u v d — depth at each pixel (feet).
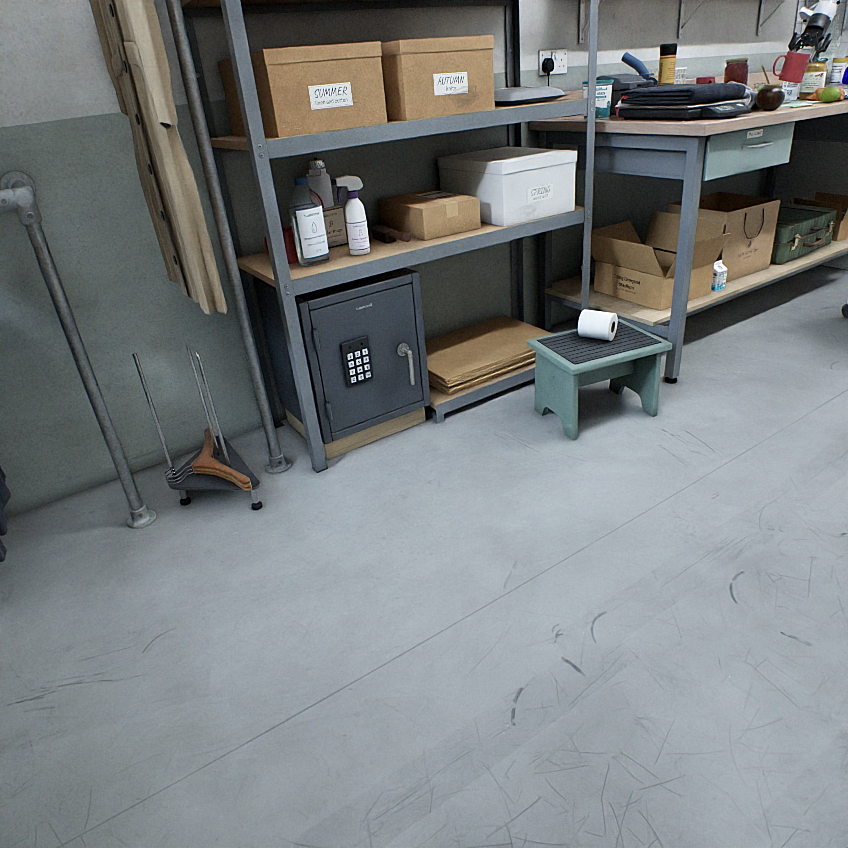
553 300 8.949
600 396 7.520
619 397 7.459
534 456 6.496
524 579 4.956
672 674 4.069
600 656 4.248
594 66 6.597
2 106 5.063
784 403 7.013
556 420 7.106
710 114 6.342
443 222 6.558
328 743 3.846
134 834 3.425
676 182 10.058
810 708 3.754
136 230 5.996
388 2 6.455
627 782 3.474
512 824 3.330
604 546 5.211
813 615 4.376
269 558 5.430
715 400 7.205
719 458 6.180
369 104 5.476
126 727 4.044
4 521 4.930
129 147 5.700
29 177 5.338
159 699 4.223
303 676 4.308
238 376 7.142
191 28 5.589
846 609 4.392
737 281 8.635
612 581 4.853
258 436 7.354
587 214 7.338
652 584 4.788
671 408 7.128
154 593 5.152
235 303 5.791
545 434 6.860
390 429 7.097
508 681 4.138
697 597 4.630
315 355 6.111
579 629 4.469
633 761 3.578
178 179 4.558
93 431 6.466
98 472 6.649
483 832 3.307
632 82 7.415
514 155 7.003
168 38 5.542
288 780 3.652
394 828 3.363
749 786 3.383
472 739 3.793
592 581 4.873
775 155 7.067
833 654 4.076
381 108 5.550
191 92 4.920
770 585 4.663
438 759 3.697
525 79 7.779
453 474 6.331
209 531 5.832
